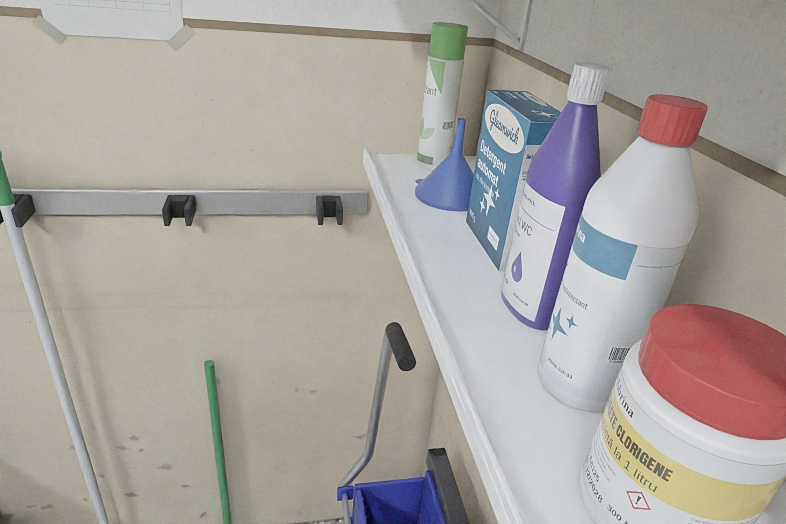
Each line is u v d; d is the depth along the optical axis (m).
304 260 1.161
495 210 0.676
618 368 0.442
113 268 1.090
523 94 0.684
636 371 0.335
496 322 0.577
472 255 0.701
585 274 0.420
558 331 0.460
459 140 0.811
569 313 0.443
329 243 1.151
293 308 1.220
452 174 0.819
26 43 0.864
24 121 0.922
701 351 0.312
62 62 0.887
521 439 0.439
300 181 1.067
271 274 1.164
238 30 0.909
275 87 0.968
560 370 0.465
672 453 0.308
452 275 0.653
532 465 0.417
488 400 0.474
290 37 0.930
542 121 0.578
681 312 0.346
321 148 1.041
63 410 1.173
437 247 0.712
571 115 0.484
